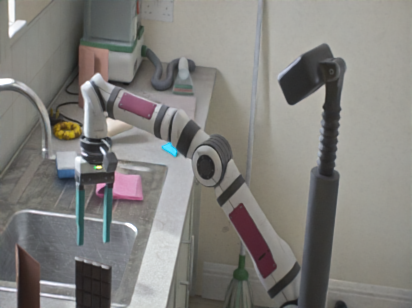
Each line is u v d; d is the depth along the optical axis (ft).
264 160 11.867
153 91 10.497
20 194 7.716
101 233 7.423
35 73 9.093
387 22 11.122
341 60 4.249
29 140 8.827
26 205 7.517
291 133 11.709
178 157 8.756
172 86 10.724
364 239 12.047
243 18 11.317
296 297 4.958
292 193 11.965
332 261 12.201
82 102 9.738
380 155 11.661
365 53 11.273
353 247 12.102
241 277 11.563
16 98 8.437
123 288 6.447
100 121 5.325
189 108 9.963
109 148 5.194
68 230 7.449
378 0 11.053
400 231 11.952
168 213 7.625
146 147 8.919
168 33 11.489
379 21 11.130
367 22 11.151
